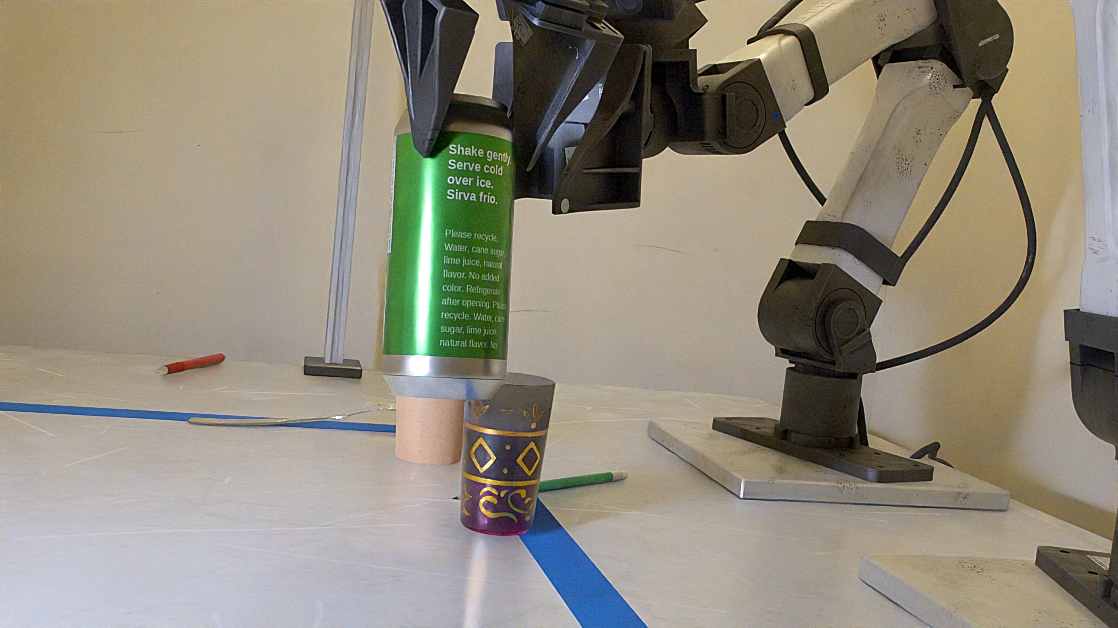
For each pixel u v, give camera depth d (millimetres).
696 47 1407
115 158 1262
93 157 1256
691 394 1316
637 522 709
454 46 525
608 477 808
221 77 1279
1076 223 1154
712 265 1442
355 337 1345
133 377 1045
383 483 742
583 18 560
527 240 1382
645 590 576
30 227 1249
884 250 897
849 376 911
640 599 561
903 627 559
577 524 690
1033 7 1250
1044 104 1218
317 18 1297
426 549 607
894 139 905
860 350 889
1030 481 1191
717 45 1413
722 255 1444
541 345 1400
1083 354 564
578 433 994
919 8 887
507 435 635
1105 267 533
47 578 505
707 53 1411
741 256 1450
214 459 760
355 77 1164
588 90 591
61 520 592
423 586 547
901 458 890
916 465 869
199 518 621
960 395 1324
